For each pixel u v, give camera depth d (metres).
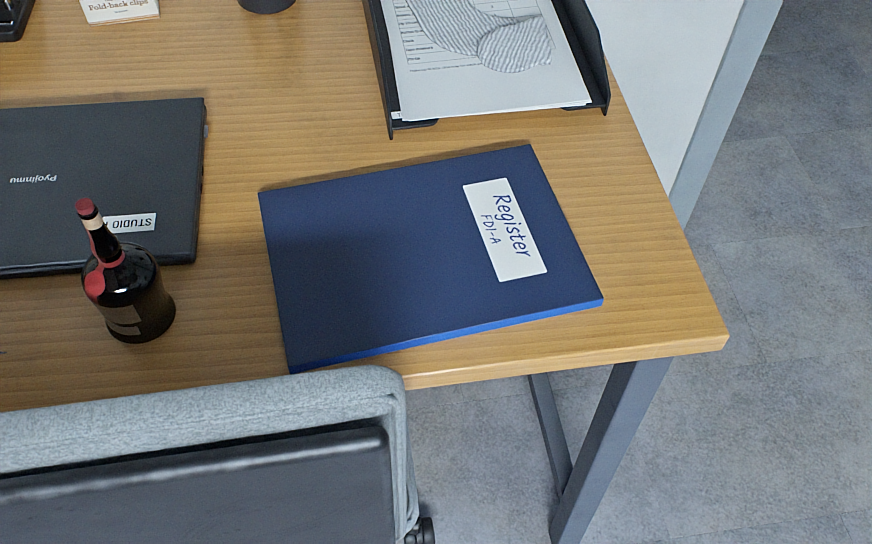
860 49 2.170
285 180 0.844
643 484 1.418
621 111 0.919
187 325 0.732
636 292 0.764
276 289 0.741
